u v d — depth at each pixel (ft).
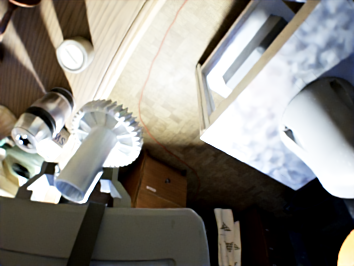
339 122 0.953
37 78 0.873
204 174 4.670
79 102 0.960
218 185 4.930
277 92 1.280
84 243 0.312
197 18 2.486
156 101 3.453
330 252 7.494
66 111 0.867
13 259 0.262
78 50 0.696
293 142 1.341
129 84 3.265
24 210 0.337
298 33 0.991
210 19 2.477
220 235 3.823
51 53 0.785
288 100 1.310
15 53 0.778
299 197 4.991
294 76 1.183
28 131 0.649
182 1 2.344
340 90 1.081
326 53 1.034
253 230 5.025
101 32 0.724
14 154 0.967
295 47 1.053
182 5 2.367
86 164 0.494
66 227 0.344
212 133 1.575
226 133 1.563
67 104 0.873
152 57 2.928
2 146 1.243
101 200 4.936
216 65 2.458
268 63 1.153
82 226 0.344
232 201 5.414
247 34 2.142
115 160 0.708
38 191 0.448
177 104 3.462
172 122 3.730
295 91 1.255
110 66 0.826
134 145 0.646
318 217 5.883
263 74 1.207
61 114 0.817
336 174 0.904
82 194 0.458
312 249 7.345
